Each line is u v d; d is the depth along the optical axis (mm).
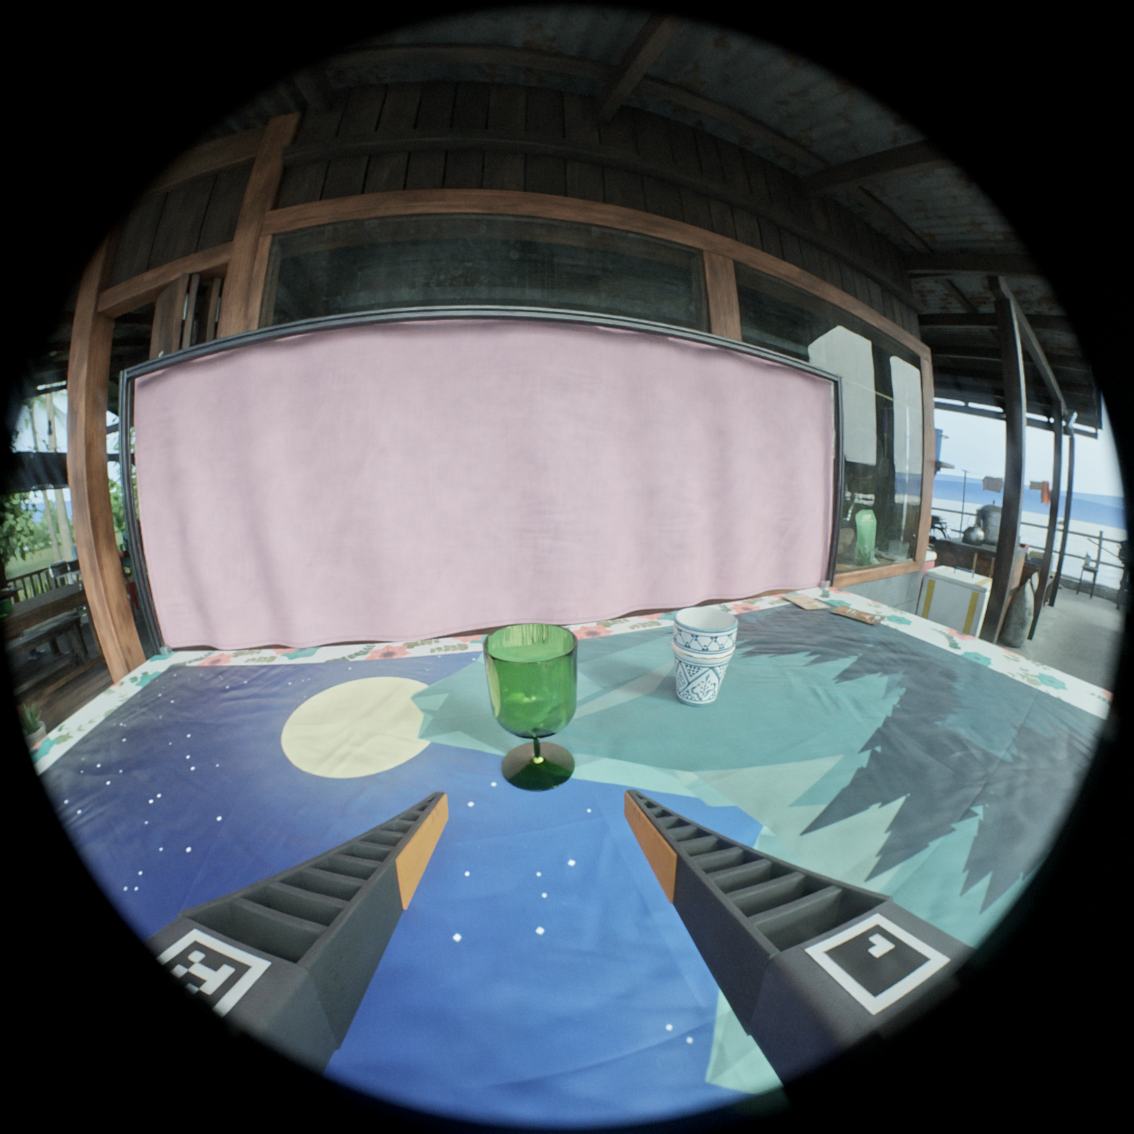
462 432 606
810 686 435
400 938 154
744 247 780
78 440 453
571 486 656
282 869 182
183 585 515
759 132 593
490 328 569
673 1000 117
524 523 666
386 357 532
